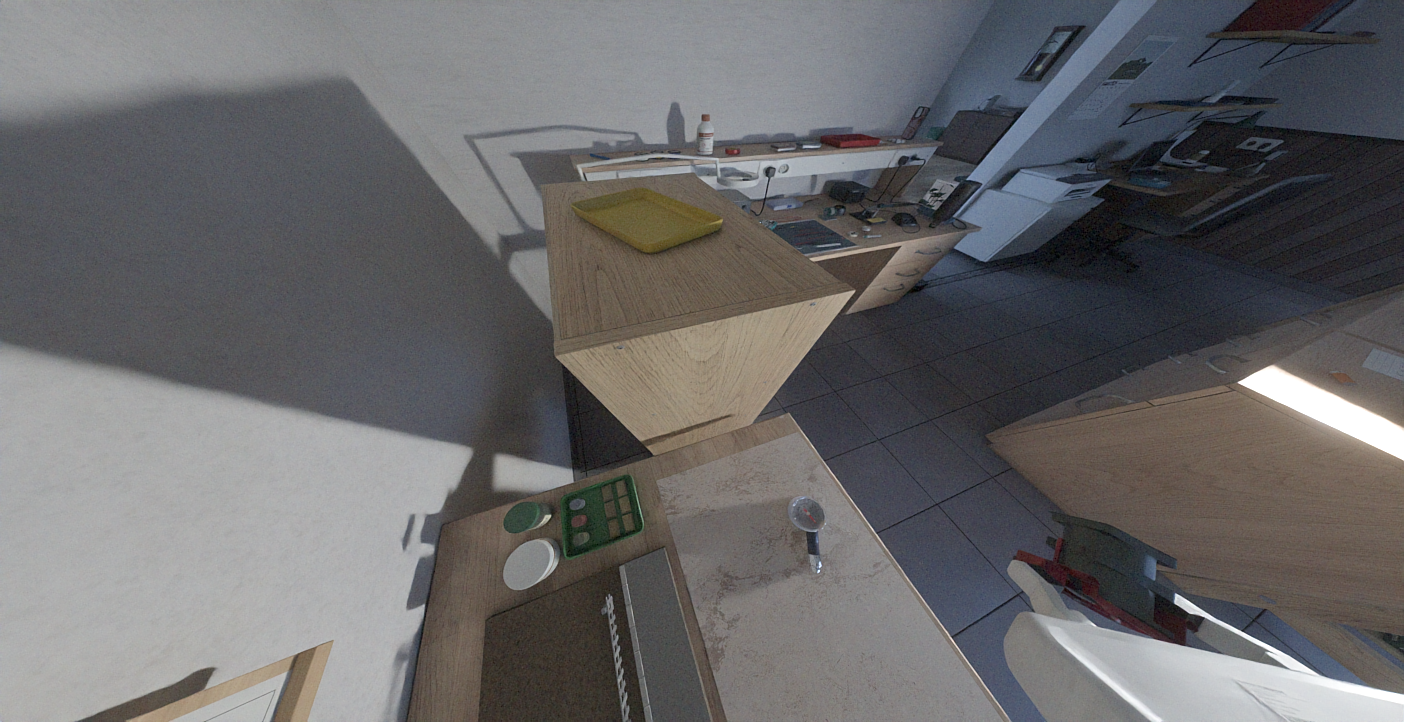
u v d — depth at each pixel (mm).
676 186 523
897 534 1000
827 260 1739
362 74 696
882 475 1142
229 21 422
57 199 231
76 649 180
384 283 527
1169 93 1851
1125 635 150
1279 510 654
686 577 416
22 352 197
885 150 1280
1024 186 1958
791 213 1422
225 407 279
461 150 969
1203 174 2085
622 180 543
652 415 448
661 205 446
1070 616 162
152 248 271
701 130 1029
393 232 600
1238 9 1472
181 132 322
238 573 251
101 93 275
